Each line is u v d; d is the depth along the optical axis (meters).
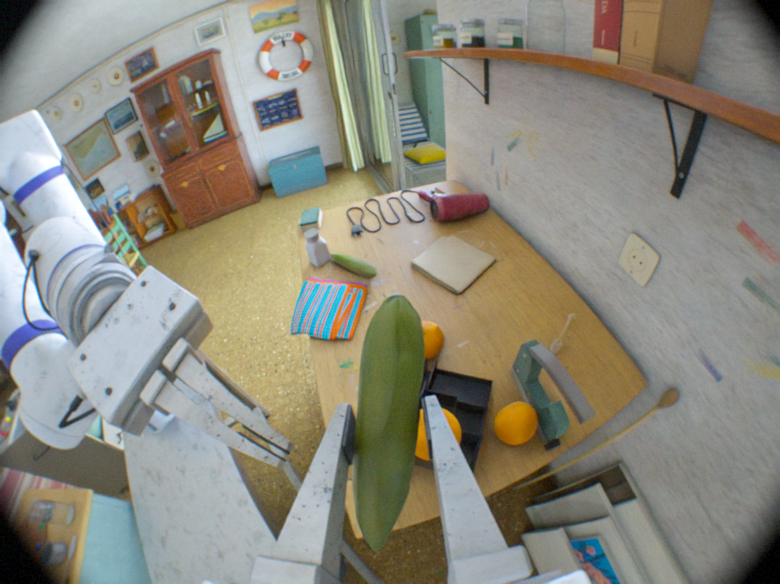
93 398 0.106
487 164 0.844
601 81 0.336
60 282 0.123
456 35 0.667
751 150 0.144
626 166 0.374
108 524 0.307
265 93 2.469
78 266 0.137
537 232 0.720
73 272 0.132
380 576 0.691
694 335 0.302
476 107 0.768
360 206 0.971
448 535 0.071
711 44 0.131
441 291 0.653
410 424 0.134
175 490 0.462
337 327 0.592
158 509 0.411
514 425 0.360
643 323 0.427
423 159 2.356
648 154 0.316
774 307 0.154
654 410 0.377
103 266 0.152
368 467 0.129
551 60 0.255
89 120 1.603
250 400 1.101
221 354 1.535
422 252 0.758
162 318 0.162
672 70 0.155
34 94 0.922
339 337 0.582
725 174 0.192
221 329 1.682
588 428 0.381
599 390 0.426
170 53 1.668
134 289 0.169
